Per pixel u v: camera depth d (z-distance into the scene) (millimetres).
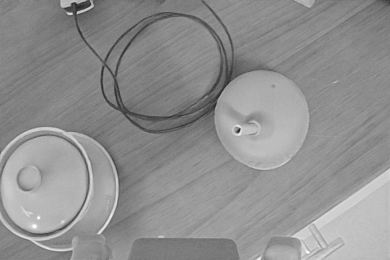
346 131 480
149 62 536
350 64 496
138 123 520
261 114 404
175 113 516
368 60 494
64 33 565
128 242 489
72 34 563
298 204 470
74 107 538
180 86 522
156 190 498
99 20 561
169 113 517
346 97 488
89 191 435
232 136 412
